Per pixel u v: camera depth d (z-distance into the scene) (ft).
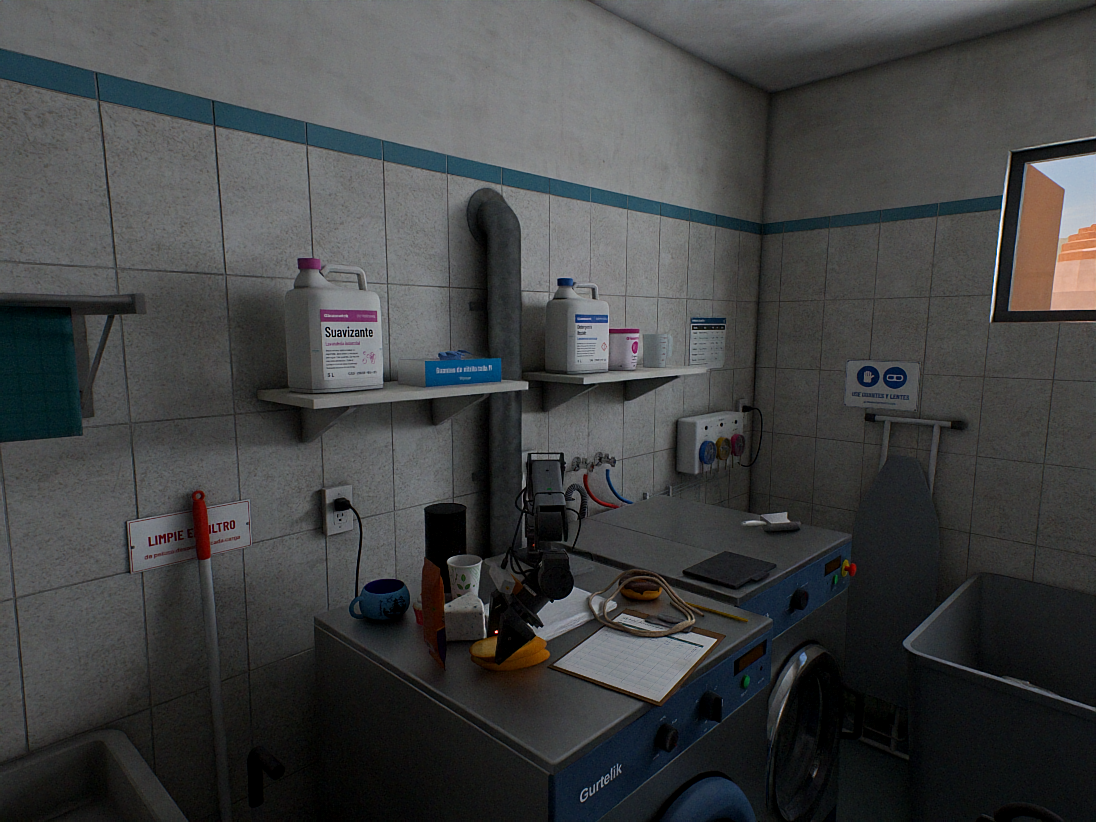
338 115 5.297
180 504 4.756
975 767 6.205
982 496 8.590
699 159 8.858
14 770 4.161
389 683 4.306
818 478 9.993
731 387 10.049
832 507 9.897
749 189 9.835
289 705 5.494
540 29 6.689
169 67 4.465
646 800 3.947
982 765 6.163
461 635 4.519
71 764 4.360
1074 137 7.681
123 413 4.458
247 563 5.129
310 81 5.119
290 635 5.434
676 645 4.465
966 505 8.721
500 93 6.410
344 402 4.609
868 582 9.107
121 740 4.403
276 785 5.488
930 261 8.732
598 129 7.425
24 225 4.023
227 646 5.091
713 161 9.096
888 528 8.964
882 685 8.950
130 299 3.299
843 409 9.647
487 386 5.506
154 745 4.807
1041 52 7.817
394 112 5.638
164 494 4.678
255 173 4.897
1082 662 7.874
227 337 4.865
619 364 7.209
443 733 3.935
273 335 5.097
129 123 4.338
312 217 5.225
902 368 9.059
